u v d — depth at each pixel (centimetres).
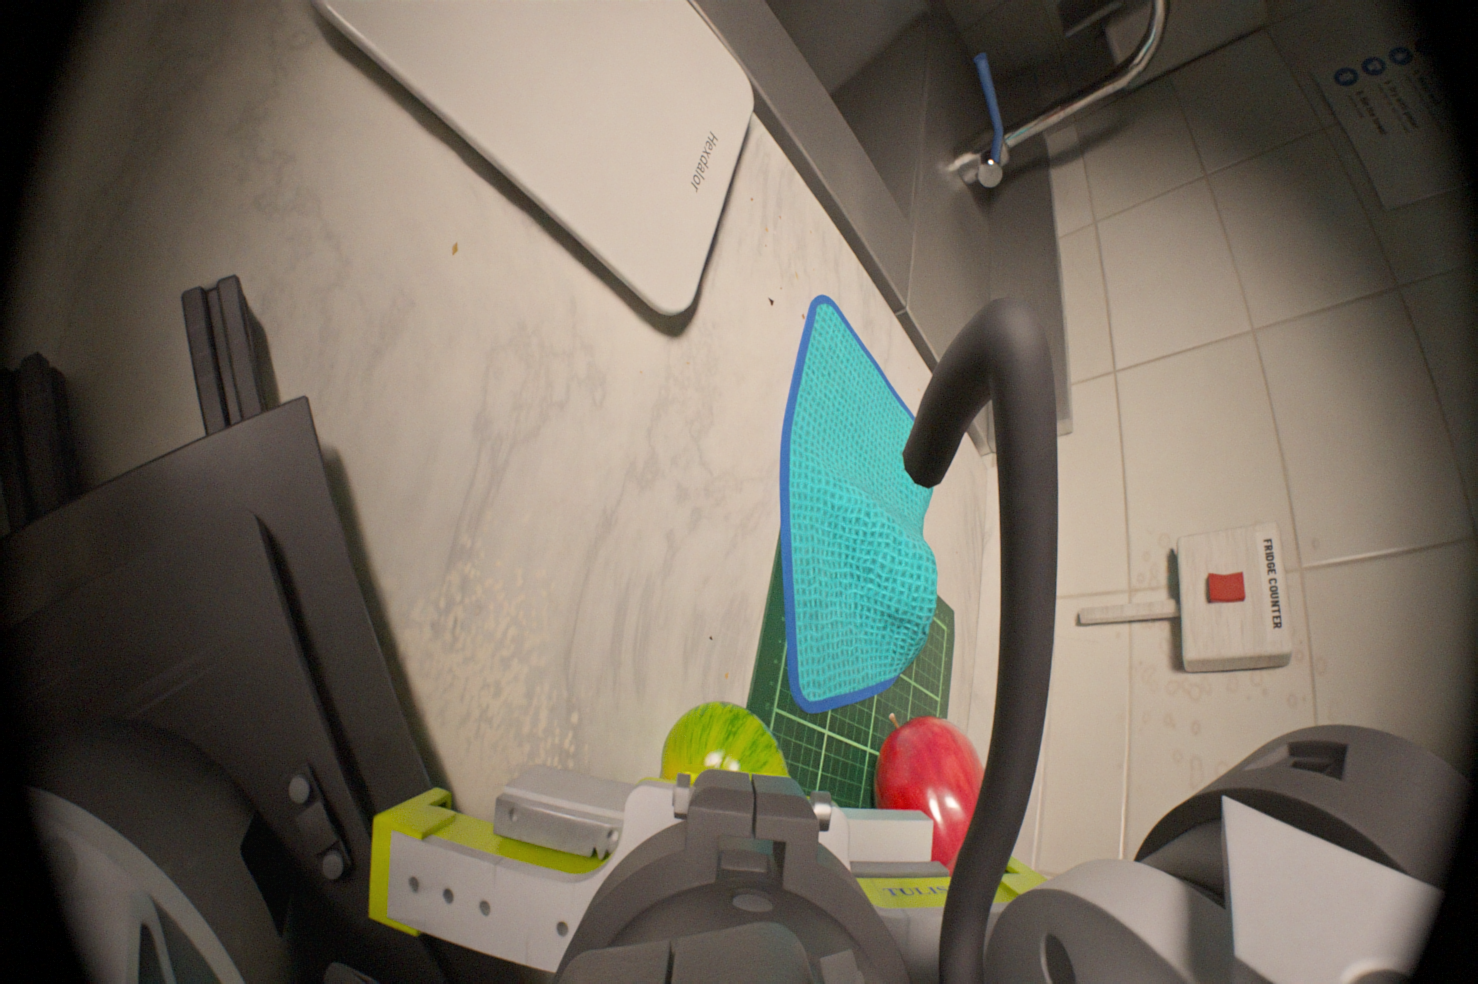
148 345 11.1
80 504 8.1
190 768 8.0
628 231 23.4
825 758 30.6
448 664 17.4
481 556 18.8
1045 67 75.4
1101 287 53.1
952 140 63.4
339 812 11.3
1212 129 46.7
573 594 21.4
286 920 8.8
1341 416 28.9
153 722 8.2
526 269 21.5
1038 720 5.2
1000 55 77.7
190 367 12.1
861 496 32.7
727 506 28.0
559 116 21.3
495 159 19.2
